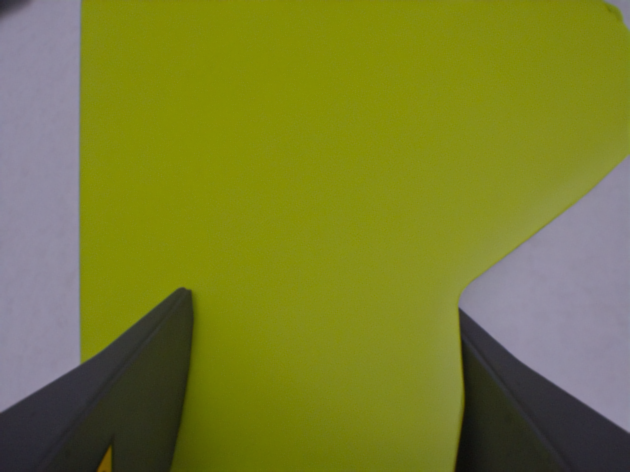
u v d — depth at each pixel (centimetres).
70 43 22.5
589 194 13.2
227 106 10.7
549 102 7.6
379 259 8.1
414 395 7.2
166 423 7.8
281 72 10.3
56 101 21.7
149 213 10.8
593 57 7.5
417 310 7.5
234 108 10.6
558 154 7.3
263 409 8.2
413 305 7.6
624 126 7.0
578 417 5.3
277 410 8.1
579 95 7.4
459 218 7.7
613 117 7.1
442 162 8.1
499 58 8.2
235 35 11.4
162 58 12.3
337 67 9.7
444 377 7.1
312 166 9.2
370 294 8.0
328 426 7.6
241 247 9.4
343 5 10.1
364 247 8.3
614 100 7.2
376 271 8.0
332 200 8.8
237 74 10.9
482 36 8.5
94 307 10.7
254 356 8.6
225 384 8.6
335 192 8.8
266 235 9.2
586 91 7.4
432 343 7.3
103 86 13.1
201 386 8.9
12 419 5.0
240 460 8.1
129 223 11.0
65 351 17.6
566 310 12.6
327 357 8.0
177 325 8.2
